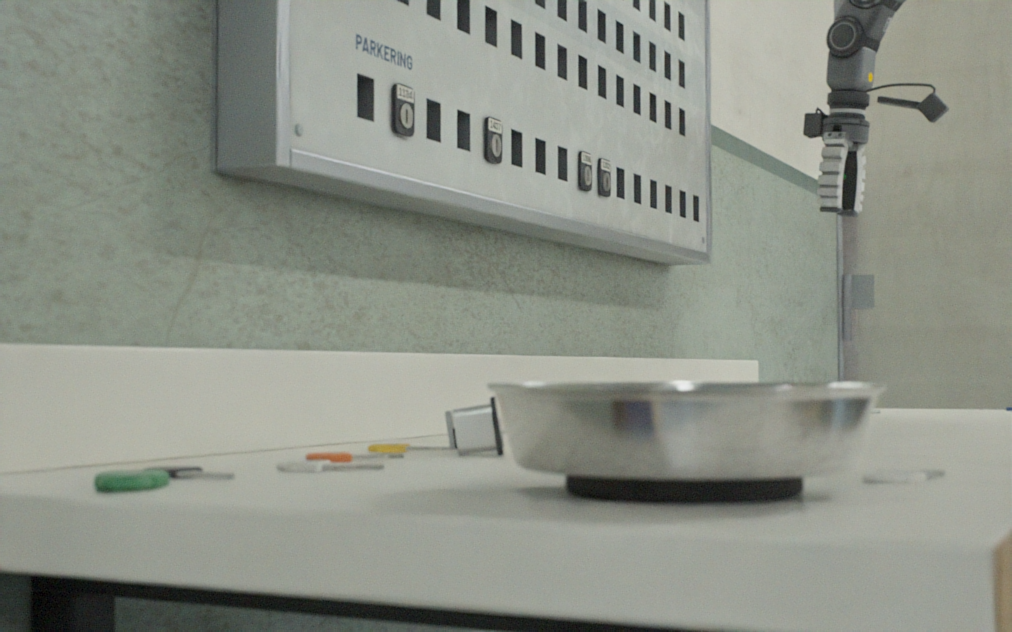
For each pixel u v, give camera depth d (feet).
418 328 3.309
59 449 2.172
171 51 2.510
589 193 3.910
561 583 1.398
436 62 3.110
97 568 1.666
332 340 2.971
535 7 3.600
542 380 3.827
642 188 4.301
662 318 4.882
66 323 2.260
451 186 3.164
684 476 1.514
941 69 7.287
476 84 3.287
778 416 1.509
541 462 1.607
